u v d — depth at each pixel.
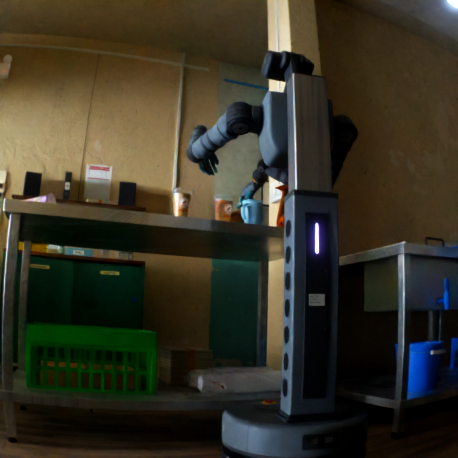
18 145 3.398
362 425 1.161
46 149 3.478
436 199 3.138
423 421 1.858
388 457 1.366
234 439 1.178
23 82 3.484
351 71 3.057
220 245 1.986
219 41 3.856
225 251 2.150
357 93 3.037
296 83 1.361
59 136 3.533
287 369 1.210
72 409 2.082
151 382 1.679
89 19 3.455
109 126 3.698
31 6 3.142
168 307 3.619
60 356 2.980
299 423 1.132
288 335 1.231
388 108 3.120
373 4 3.134
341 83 2.999
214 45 3.923
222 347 3.714
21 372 1.843
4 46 3.455
